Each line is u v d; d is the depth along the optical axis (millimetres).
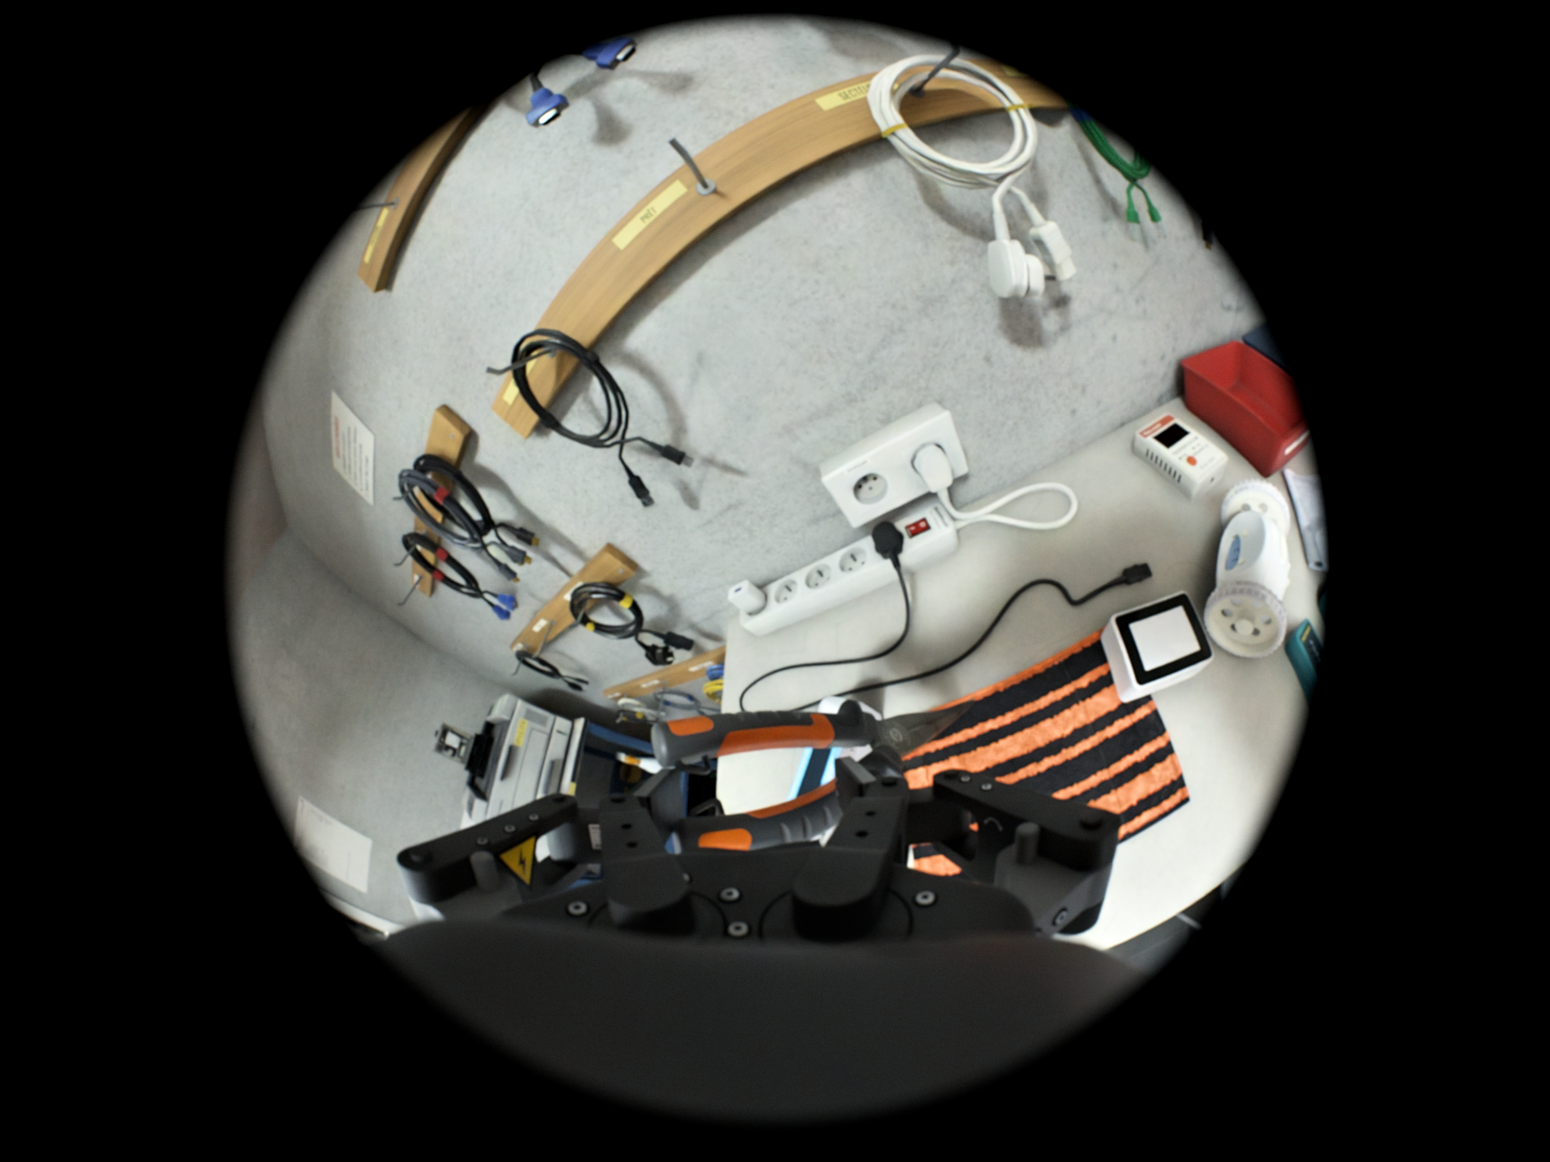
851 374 271
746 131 92
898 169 119
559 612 519
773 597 450
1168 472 182
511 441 294
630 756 923
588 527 403
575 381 257
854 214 157
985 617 289
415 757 538
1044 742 188
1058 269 125
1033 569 277
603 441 256
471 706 806
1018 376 249
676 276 197
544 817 54
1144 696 143
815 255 188
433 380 209
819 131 92
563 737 731
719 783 366
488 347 206
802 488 371
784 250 185
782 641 447
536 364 219
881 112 62
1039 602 257
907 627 327
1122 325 165
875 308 221
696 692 834
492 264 143
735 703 432
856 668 354
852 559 419
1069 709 188
